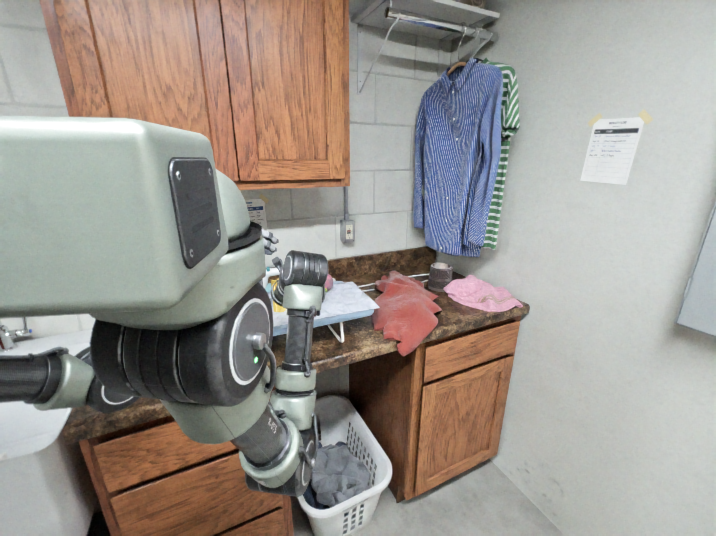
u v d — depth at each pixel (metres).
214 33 0.870
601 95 1.013
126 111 0.843
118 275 0.134
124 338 0.262
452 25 1.184
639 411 1.035
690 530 0.957
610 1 0.960
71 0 0.739
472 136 1.212
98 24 0.775
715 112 0.799
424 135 1.490
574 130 1.098
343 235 1.520
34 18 0.937
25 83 0.966
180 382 0.263
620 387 1.076
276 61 0.960
